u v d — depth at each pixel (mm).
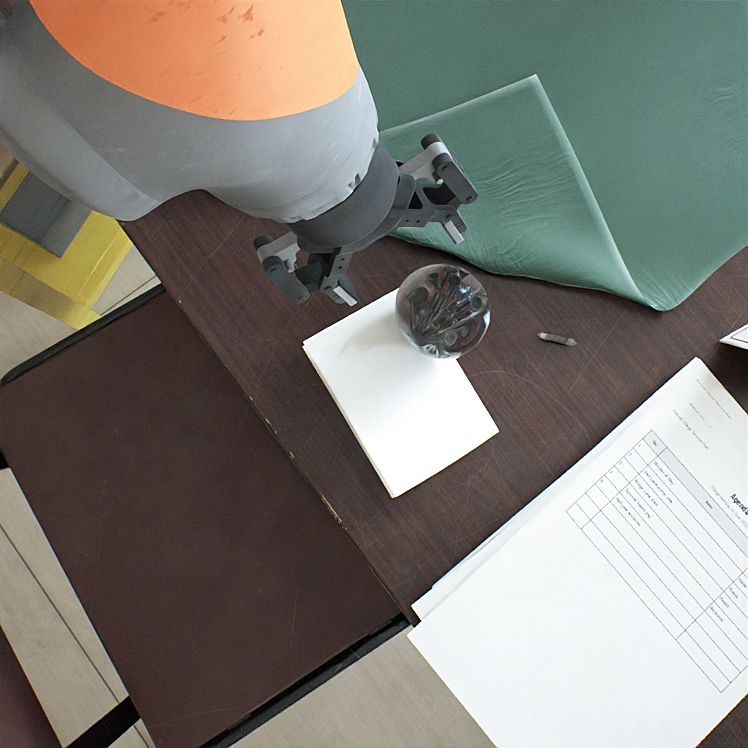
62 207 1322
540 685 734
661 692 738
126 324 1058
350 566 1015
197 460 1030
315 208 488
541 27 873
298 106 406
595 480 769
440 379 793
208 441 1035
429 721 1434
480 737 1433
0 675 835
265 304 804
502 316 813
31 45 375
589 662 740
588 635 744
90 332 1104
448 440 779
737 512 771
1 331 1527
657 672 741
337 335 786
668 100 864
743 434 789
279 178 447
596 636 744
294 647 994
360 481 777
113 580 999
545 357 807
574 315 817
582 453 791
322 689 1436
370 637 1049
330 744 1420
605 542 760
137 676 980
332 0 398
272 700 1031
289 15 372
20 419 1030
